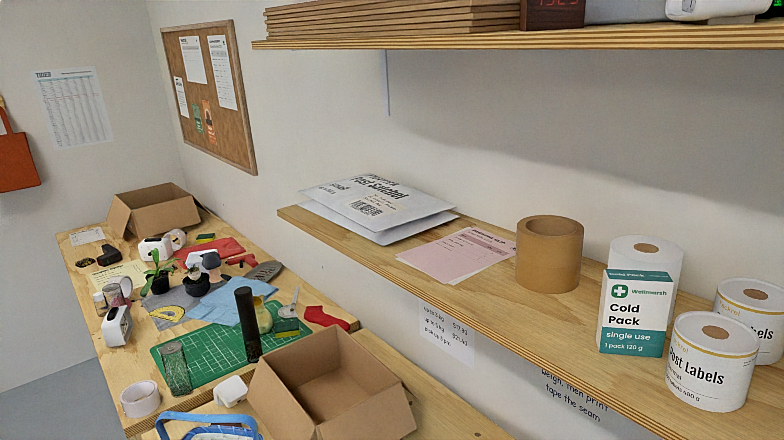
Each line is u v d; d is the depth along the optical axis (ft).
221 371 4.781
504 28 2.125
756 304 1.937
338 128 4.817
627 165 2.593
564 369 2.019
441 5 2.084
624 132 2.559
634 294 1.967
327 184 3.985
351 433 3.509
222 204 8.581
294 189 6.020
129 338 5.419
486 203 3.488
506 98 3.104
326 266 5.879
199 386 4.601
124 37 8.968
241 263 6.900
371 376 4.223
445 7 2.072
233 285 6.281
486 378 4.017
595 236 2.860
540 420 3.641
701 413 1.760
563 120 2.824
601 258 2.867
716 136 2.226
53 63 8.425
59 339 9.579
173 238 8.056
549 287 2.555
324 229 3.575
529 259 2.560
